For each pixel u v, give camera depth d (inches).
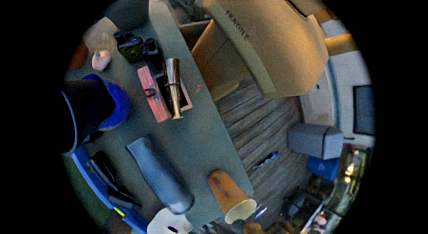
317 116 51.90
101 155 6.63
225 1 4.63
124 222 6.59
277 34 4.31
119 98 5.43
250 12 4.29
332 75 34.33
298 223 58.33
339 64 27.81
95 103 3.16
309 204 77.17
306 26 4.33
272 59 5.69
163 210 8.95
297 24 3.92
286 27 3.88
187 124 10.50
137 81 8.43
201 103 10.83
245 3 3.98
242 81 45.39
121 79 7.77
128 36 5.28
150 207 9.33
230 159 12.45
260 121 50.20
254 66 7.33
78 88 2.02
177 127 10.19
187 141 10.61
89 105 2.67
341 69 28.01
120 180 8.10
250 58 7.09
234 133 45.68
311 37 4.54
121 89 5.84
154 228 7.24
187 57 9.92
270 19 3.95
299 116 63.59
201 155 11.20
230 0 4.35
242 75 13.48
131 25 6.45
